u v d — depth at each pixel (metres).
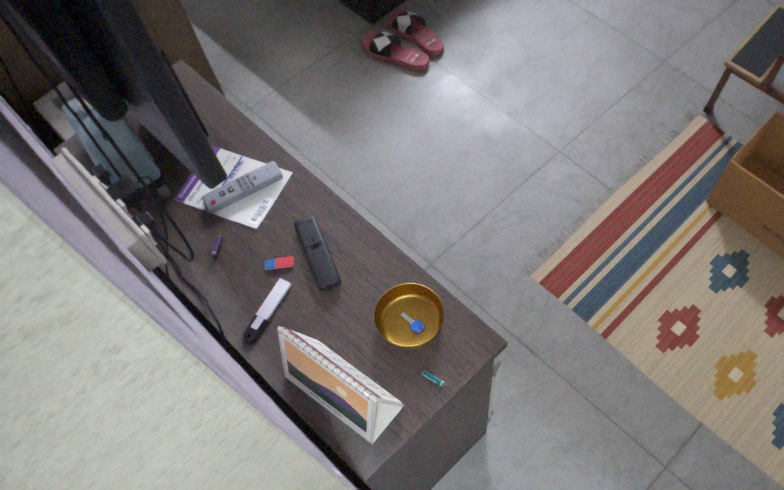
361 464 1.054
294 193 1.253
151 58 0.458
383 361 1.123
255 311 1.154
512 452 1.691
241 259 1.194
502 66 2.205
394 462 1.112
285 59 2.201
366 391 0.953
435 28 2.270
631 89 2.180
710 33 2.301
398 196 1.987
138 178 0.829
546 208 1.982
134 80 0.489
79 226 0.344
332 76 2.173
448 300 1.171
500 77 2.185
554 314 1.846
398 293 1.160
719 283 1.893
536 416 1.730
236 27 2.261
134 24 0.428
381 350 1.131
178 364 0.330
